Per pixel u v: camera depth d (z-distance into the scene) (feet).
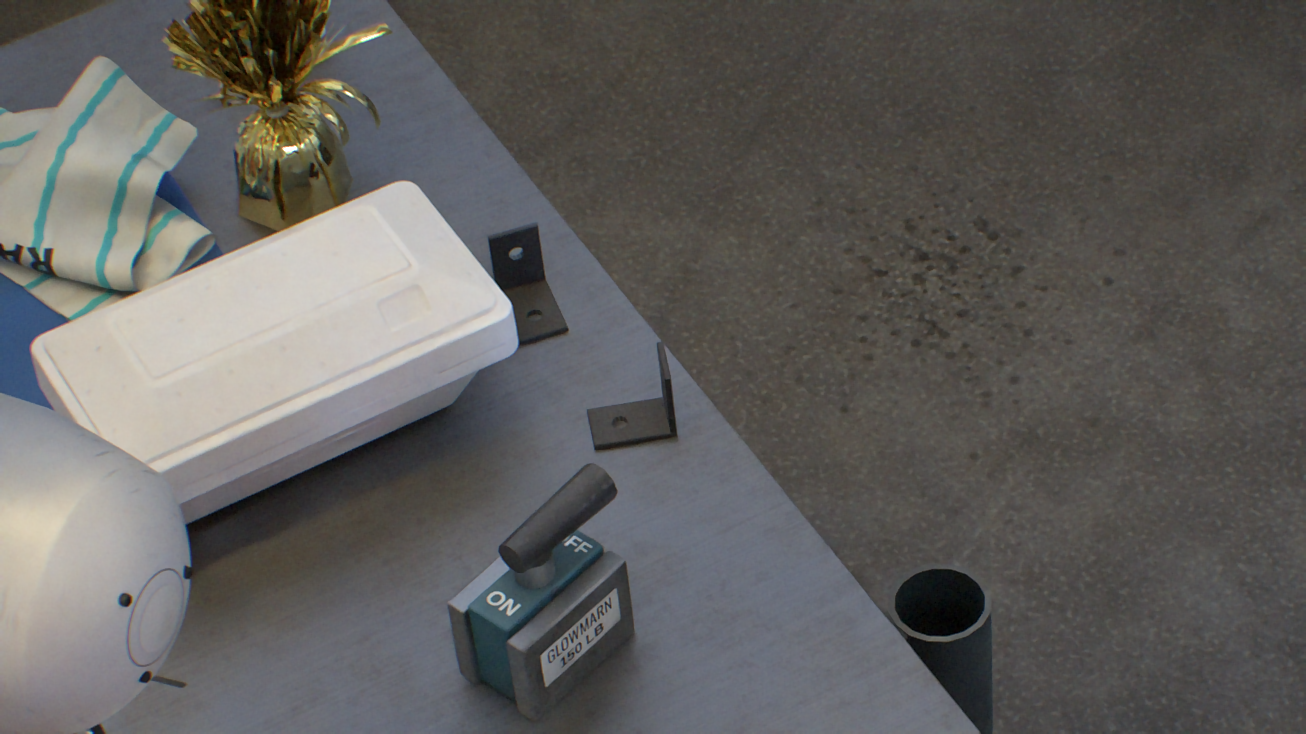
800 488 9.218
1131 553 9.017
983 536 9.077
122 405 5.168
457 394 5.480
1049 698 8.706
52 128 5.739
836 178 10.024
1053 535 9.070
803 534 5.315
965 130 10.140
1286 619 8.846
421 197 5.506
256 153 5.725
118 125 5.797
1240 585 8.928
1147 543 9.038
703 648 5.171
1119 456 9.248
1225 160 10.010
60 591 3.630
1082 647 8.812
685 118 10.226
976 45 10.394
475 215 5.826
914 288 9.706
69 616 3.640
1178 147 10.055
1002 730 8.644
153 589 3.716
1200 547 9.021
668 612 5.221
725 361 9.545
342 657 5.188
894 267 9.766
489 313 5.320
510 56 10.451
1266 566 8.968
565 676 5.093
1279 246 9.762
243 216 5.843
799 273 9.766
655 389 5.535
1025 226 9.857
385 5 6.209
